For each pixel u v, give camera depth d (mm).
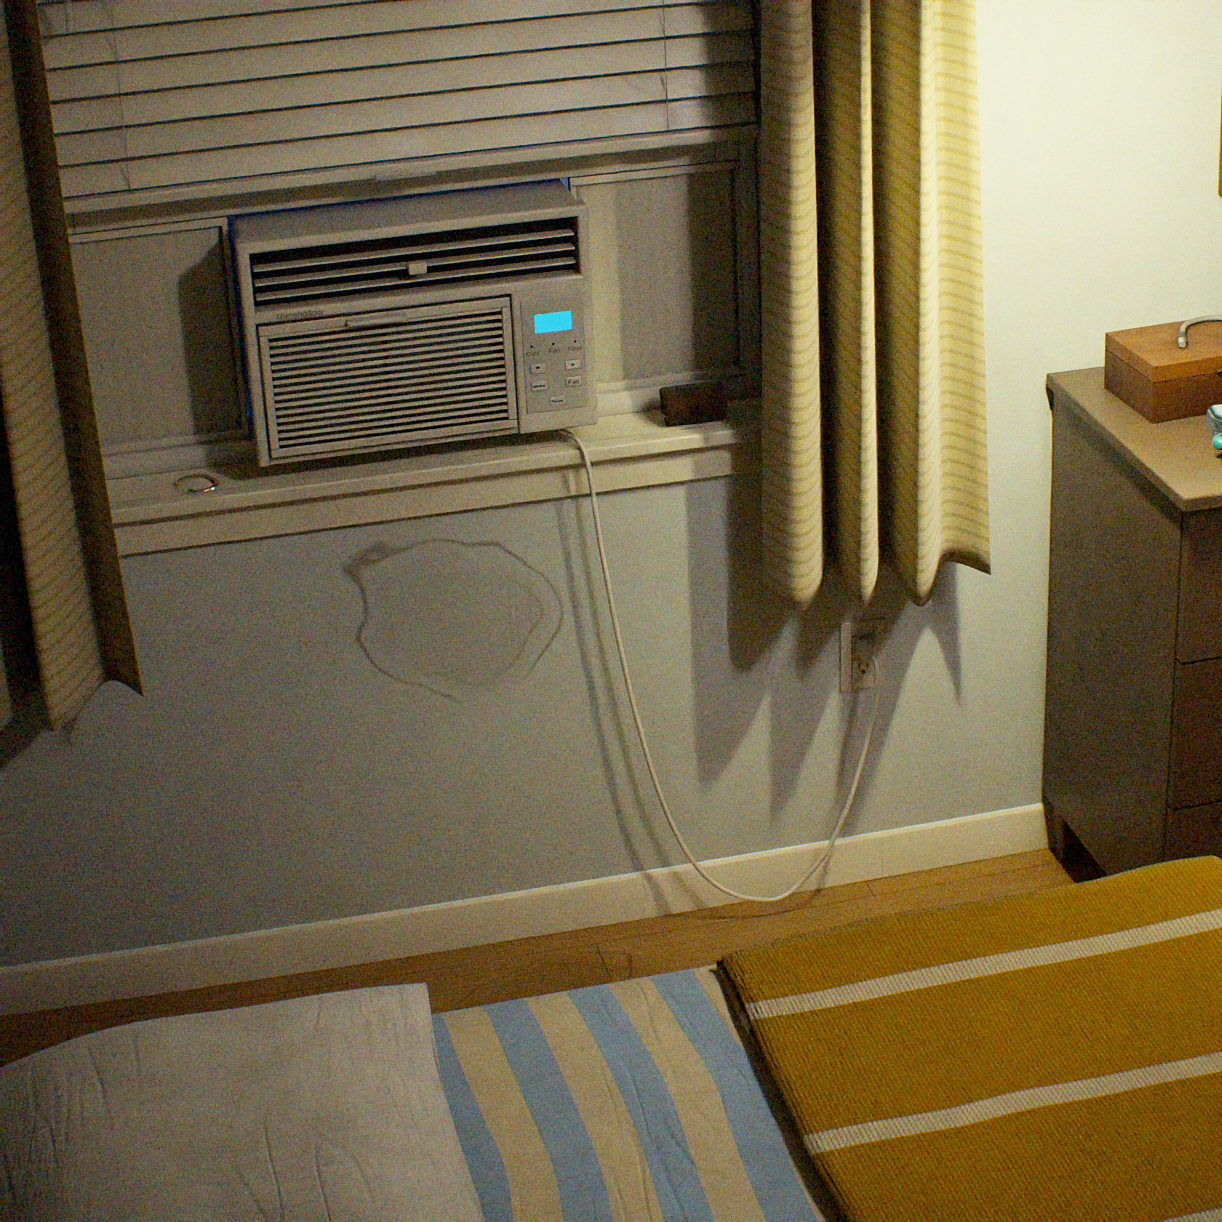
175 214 3413
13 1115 2432
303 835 3712
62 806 3597
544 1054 2536
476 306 3444
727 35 3481
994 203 3620
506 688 3707
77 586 3357
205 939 3733
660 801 3786
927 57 3292
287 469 3535
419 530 3581
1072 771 3862
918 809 3970
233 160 3362
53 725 3318
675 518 3675
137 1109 2414
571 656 3715
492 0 3374
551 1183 2358
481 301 3444
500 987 3745
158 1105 2422
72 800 3597
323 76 3358
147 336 3477
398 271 3433
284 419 3434
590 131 3467
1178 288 3747
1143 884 2736
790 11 3248
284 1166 2328
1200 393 3544
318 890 3753
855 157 3349
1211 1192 2272
